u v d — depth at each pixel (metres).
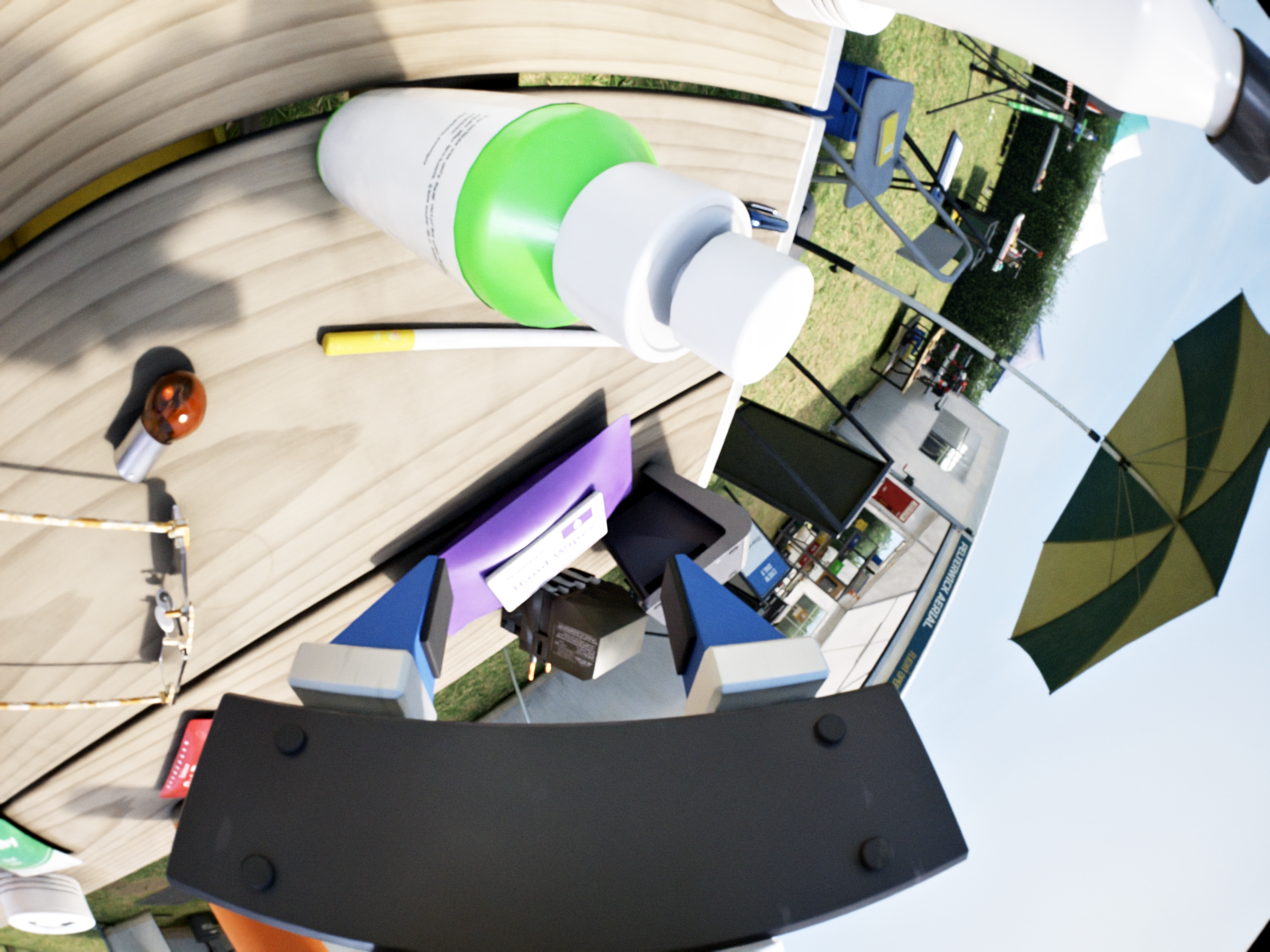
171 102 0.068
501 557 0.276
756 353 0.057
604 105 0.172
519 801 0.064
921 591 3.918
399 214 0.082
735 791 0.066
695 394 0.413
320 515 0.207
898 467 5.058
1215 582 0.475
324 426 0.182
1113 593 1.110
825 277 2.470
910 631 3.635
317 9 0.079
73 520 0.093
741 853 0.057
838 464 1.678
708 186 0.058
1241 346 0.565
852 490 1.562
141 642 0.154
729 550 0.377
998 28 0.065
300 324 0.148
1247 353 0.517
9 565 0.083
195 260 0.105
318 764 0.063
